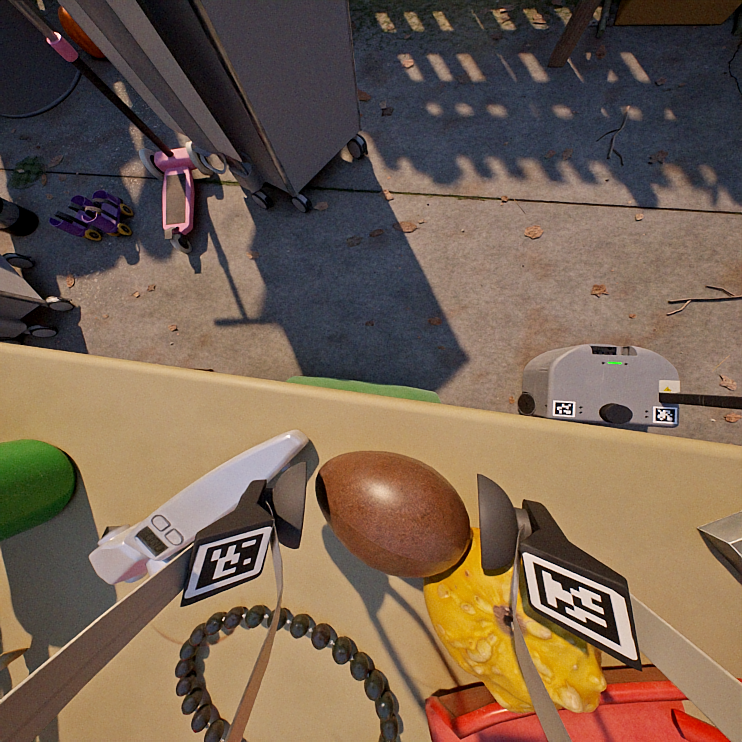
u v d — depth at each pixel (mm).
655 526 125
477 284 854
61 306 988
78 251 1048
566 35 804
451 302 859
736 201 786
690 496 124
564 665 72
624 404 631
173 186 940
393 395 639
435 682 130
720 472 124
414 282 879
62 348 1018
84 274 1035
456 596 87
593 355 648
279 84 585
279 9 492
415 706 130
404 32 963
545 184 856
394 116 939
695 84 829
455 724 94
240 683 141
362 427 145
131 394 163
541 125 875
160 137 1046
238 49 492
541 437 134
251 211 973
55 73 1064
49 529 162
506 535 75
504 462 135
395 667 133
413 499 89
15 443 155
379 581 137
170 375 162
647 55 854
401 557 80
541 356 759
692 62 835
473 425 138
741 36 825
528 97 888
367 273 900
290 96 621
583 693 70
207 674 143
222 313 951
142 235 1020
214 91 592
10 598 161
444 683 129
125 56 504
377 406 145
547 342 814
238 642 143
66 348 1015
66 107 1120
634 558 125
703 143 811
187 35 487
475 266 860
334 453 145
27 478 140
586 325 805
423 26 957
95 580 155
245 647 142
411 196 906
